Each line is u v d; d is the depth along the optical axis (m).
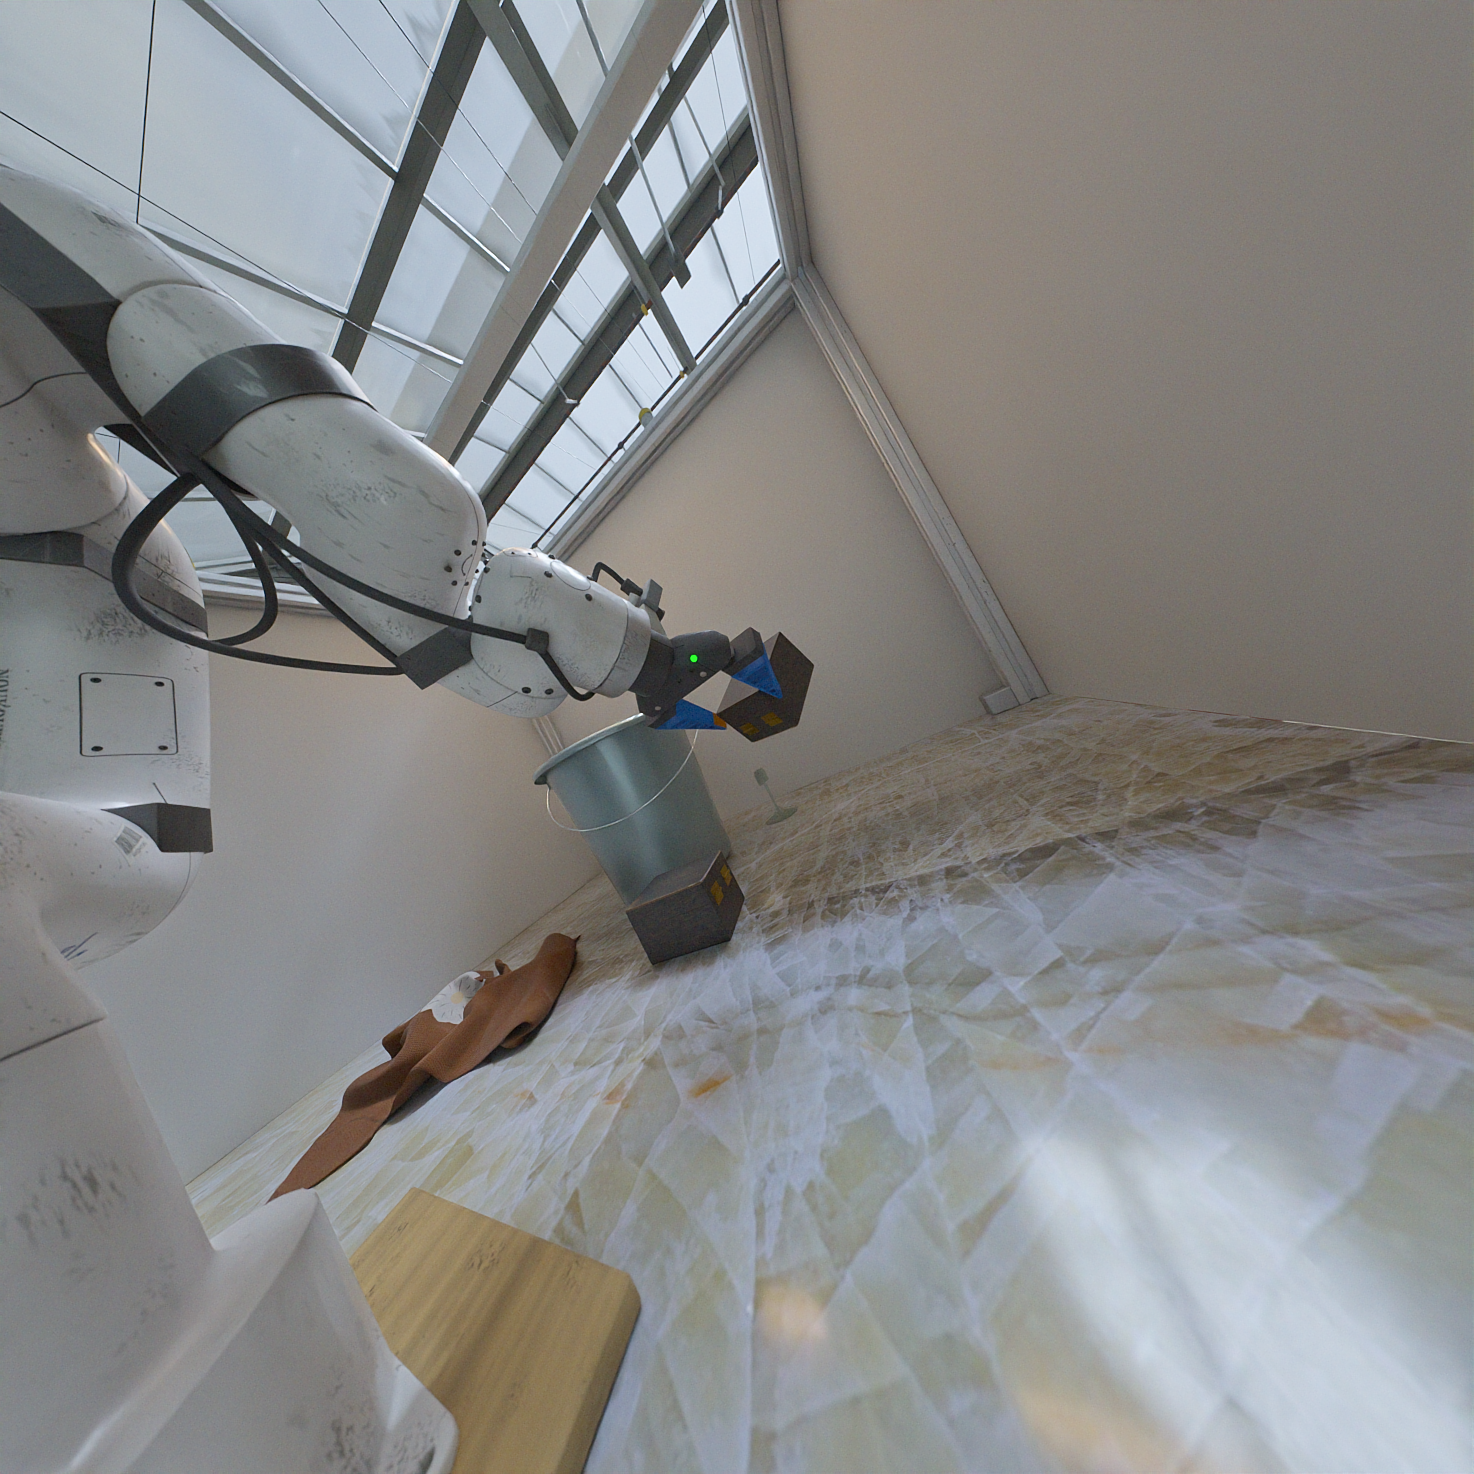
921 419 0.510
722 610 0.803
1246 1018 0.121
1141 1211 0.096
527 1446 0.102
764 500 0.722
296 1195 0.141
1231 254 0.164
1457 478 0.139
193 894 0.494
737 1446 0.093
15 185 0.136
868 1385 0.092
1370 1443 0.064
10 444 0.142
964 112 0.244
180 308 0.153
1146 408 0.230
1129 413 0.241
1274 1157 0.094
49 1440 0.081
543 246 0.460
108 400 0.162
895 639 0.671
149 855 0.165
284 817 0.593
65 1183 0.095
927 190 0.304
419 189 1.419
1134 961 0.153
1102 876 0.201
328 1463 0.100
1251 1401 0.071
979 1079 0.141
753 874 0.457
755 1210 0.137
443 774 0.819
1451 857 0.134
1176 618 0.285
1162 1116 0.110
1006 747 0.444
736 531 0.757
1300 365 0.162
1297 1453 0.065
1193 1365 0.076
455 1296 0.148
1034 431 0.326
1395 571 0.166
